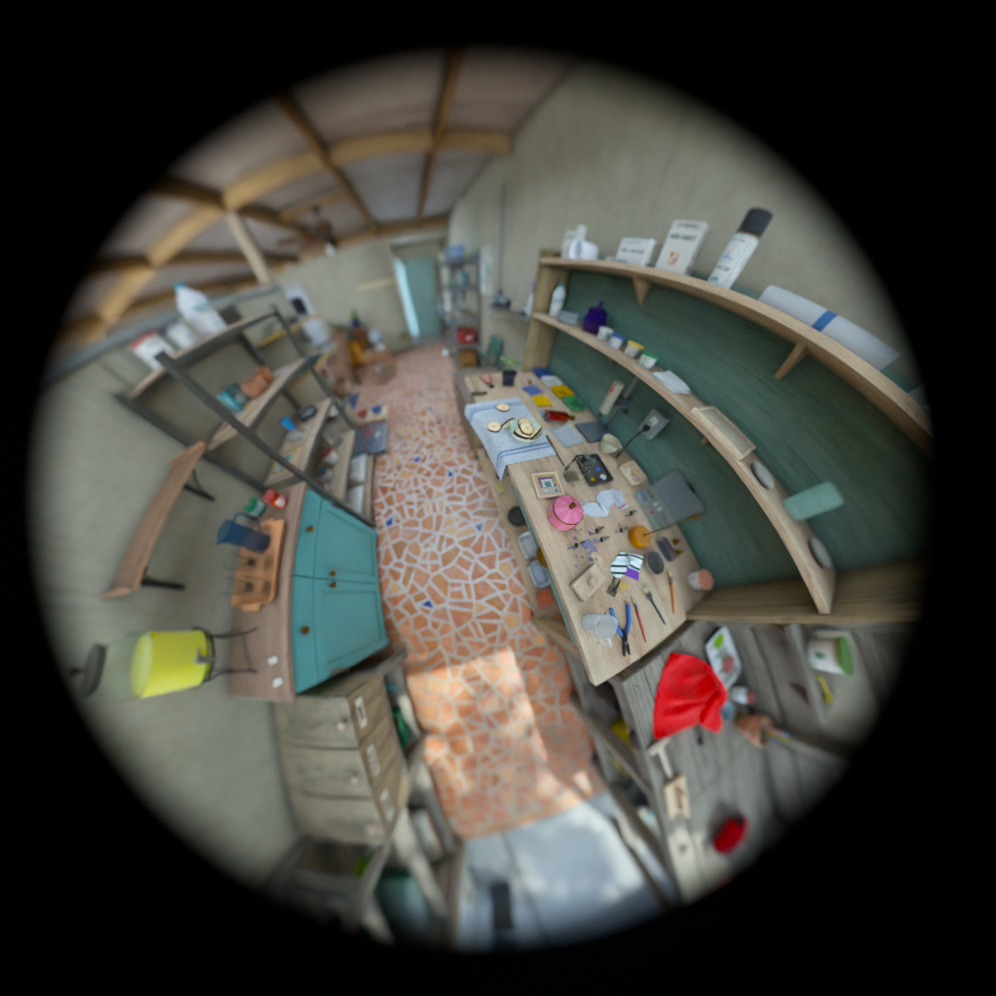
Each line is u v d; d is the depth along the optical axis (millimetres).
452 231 1758
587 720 662
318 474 1127
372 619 1010
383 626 1087
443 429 2185
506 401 1000
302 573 613
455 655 1091
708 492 464
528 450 807
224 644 342
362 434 2084
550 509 624
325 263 1730
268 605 463
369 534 1350
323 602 680
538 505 678
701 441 449
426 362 3300
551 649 1094
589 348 803
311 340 1192
